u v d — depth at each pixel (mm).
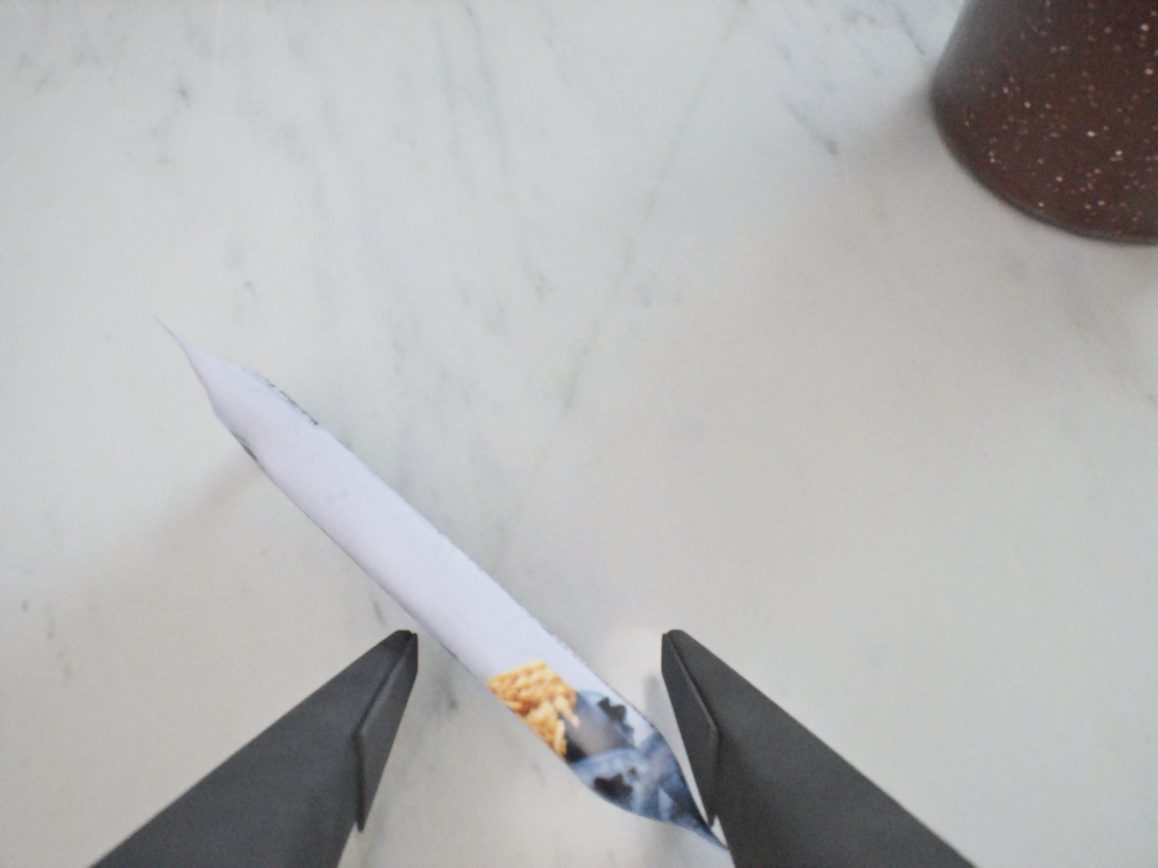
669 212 253
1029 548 204
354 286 241
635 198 256
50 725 186
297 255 247
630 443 218
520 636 143
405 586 147
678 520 208
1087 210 234
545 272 243
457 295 240
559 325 235
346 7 298
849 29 291
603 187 258
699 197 256
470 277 243
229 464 216
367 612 198
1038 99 219
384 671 135
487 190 258
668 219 252
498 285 241
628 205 255
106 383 227
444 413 222
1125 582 200
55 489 213
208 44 289
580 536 206
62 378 228
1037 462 214
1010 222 251
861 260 245
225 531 207
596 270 244
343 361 230
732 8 296
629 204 255
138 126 271
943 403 223
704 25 292
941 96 259
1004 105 230
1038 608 197
